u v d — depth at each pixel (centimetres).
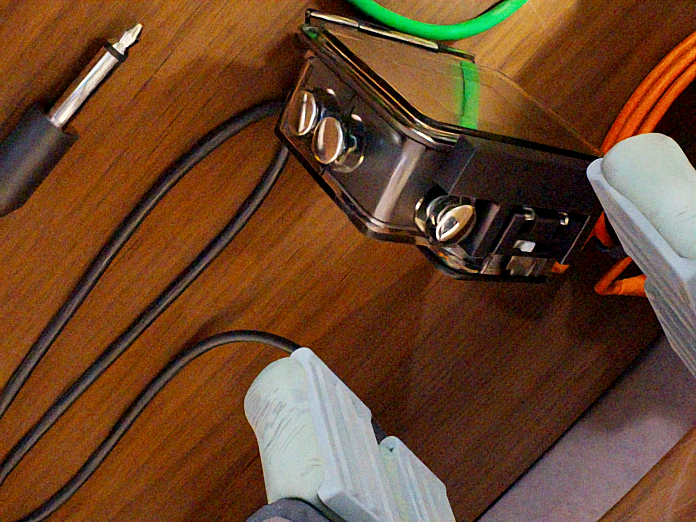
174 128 24.2
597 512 46.6
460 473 44.4
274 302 30.3
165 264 26.9
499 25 27.7
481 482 46.2
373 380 35.8
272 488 12.6
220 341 28.6
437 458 42.3
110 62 20.9
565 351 42.2
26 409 27.6
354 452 13.3
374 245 31.0
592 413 48.7
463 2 26.4
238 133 25.3
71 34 21.0
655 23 31.2
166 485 33.4
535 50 29.1
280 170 26.4
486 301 36.3
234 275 28.6
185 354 29.0
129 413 29.7
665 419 46.2
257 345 31.1
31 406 27.6
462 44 27.4
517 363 40.6
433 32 25.8
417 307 34.3
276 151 26.4
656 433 46.2
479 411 41.5
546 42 29.1
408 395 37.7
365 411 14.8
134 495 32.9
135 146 23.9
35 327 25.9
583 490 47.5
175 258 27.0
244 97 24.7
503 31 27.9
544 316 39.3
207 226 26.8
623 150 12.8
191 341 29.4
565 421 46.8
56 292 25.5
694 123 36.3
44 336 25.9
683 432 45.4
